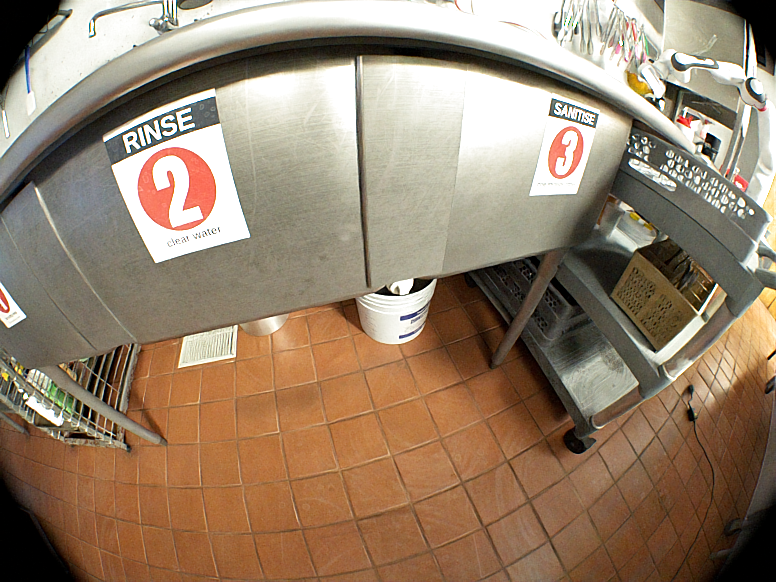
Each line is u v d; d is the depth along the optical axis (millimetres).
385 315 842
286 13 95
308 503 547
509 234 368
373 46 156
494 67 191
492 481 600
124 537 245
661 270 421
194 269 234
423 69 179
